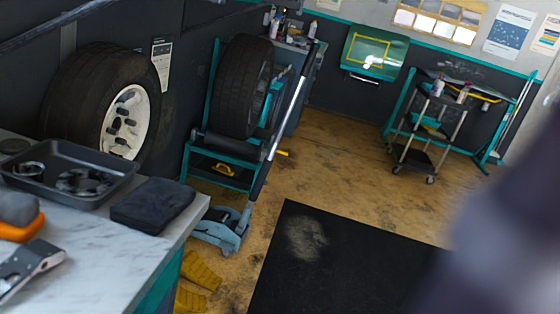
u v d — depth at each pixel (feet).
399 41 15.035
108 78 3.165
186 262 5.547
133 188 2.377
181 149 7.772
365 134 15.409
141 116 4.142
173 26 5.678
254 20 10.578
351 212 8.923
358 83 16.311
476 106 15.783
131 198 2.133
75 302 1.515
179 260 2.633
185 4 5.801
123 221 2.022
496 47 14.695
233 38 6.647
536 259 0.202
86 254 1.772
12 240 1.692
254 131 8.205
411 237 8.576
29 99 3.256
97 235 1.909
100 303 1.546
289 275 6.298
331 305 5.920
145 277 1.739
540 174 0.205
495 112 15.729
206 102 7.628
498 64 14.943
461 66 15.260
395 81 15.996
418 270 7.422
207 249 6.383
